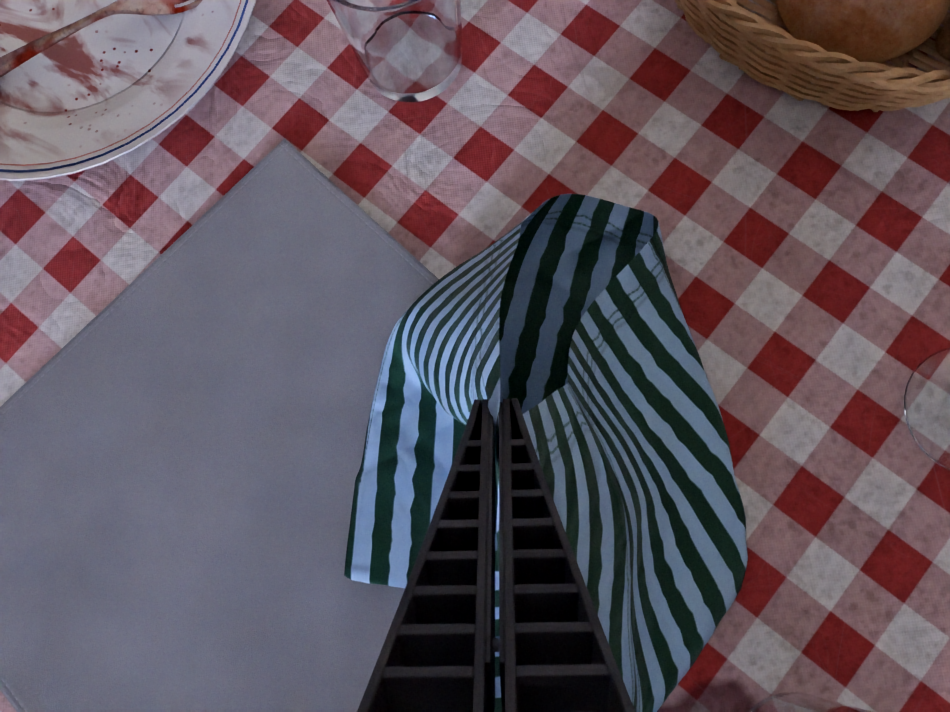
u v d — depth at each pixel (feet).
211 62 1.530
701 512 1.258
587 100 1.521
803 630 1.269
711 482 1.274
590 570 0.959
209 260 1.496
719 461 1.286
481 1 1.593
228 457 1.404
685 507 1.244
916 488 1.305
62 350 1.479
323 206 1.502
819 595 1.279
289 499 1.377
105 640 1.347
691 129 1.489
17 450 1.440
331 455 1.389
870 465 1.320
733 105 1.493
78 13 1.648
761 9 1.519
